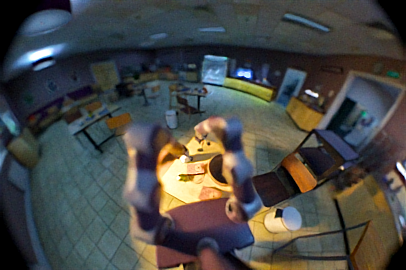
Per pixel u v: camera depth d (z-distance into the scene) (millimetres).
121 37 2804
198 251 277
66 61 2247
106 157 1596
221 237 324
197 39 4645
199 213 394
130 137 198
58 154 1356
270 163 1821
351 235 502
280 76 4607
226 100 4500
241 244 302
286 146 2258
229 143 303
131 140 198
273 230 876
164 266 225
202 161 907
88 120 1292
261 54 4843
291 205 1187
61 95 2607
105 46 3312
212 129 366
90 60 3425
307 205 1152
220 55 5868
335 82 1835
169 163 1184
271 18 1480
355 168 1090
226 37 3857
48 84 1831
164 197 1239
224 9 1526
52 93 2172
